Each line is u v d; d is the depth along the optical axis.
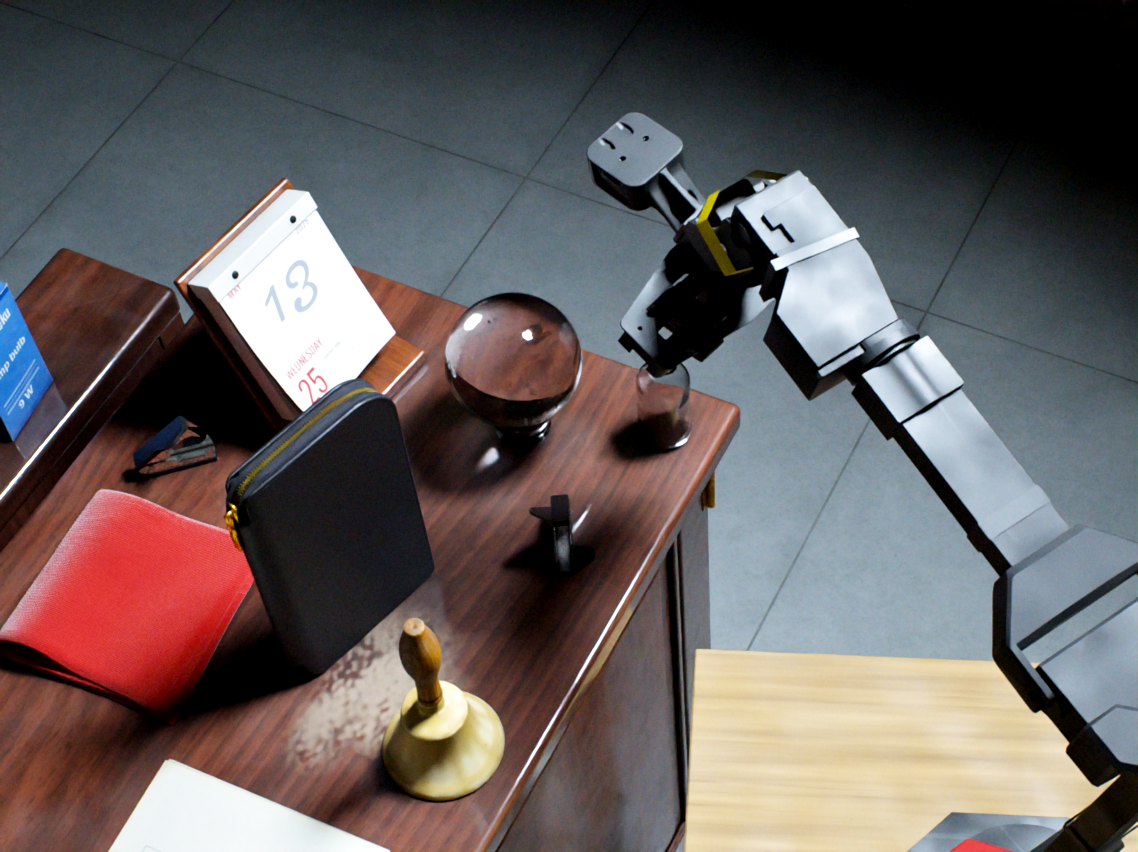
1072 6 2.622
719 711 1.465
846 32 2.836
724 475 2.372
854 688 1.469
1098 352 2.450
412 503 1.291
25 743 1.308
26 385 1.488
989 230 2.586
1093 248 2.555
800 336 1.023
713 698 1.472
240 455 1.444
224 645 1.345
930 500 2.331
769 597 2.263
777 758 1.438
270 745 1.295
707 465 1.415
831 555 2.292
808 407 2.427
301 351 1.401
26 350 1.476
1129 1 2.571
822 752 1.439
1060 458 2.356
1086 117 2.701
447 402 1.462
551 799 1.441
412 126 2.775
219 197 2.713
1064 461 2.353
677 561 1.530
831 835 1.398
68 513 1.422
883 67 2.787
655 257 2.594
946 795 1.412
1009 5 2.668
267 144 2.771
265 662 1.334
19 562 1.398
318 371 1.411
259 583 1.215
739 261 1.076
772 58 2.813
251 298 1.366
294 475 1.162
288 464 1.152
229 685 1.325
